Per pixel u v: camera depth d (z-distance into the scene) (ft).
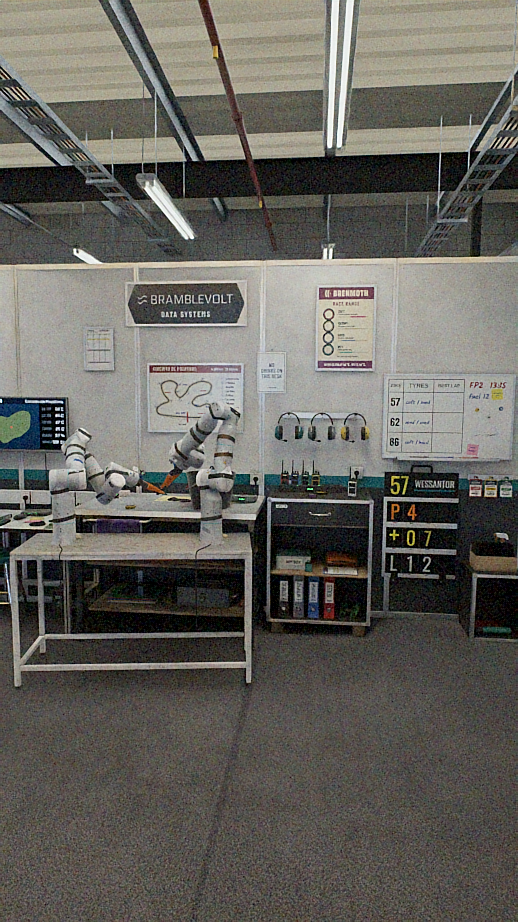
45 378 14.348
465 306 13.153
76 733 9.111
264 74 15.124
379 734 9.149
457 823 7.224
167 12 12.722
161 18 12.925
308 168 19.202
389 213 25.156
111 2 11.742
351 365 13.514
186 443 11.140
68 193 20.107
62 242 26.761
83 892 6.168
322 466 13.864
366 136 18.627
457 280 13.113
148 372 14.008
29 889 6.200
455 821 7.259
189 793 7.741
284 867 6.523
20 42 13.830
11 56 14.449
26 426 14.221
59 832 7.022
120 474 11.637
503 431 13.290
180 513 11.953
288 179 19.304
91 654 11.939
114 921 5.828
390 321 13.357
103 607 12.836
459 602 13.819
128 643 12.493
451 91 15.864
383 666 11.501
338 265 13.347
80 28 13.392
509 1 12.401
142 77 14.352
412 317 13.297
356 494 12.946
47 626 13.389
